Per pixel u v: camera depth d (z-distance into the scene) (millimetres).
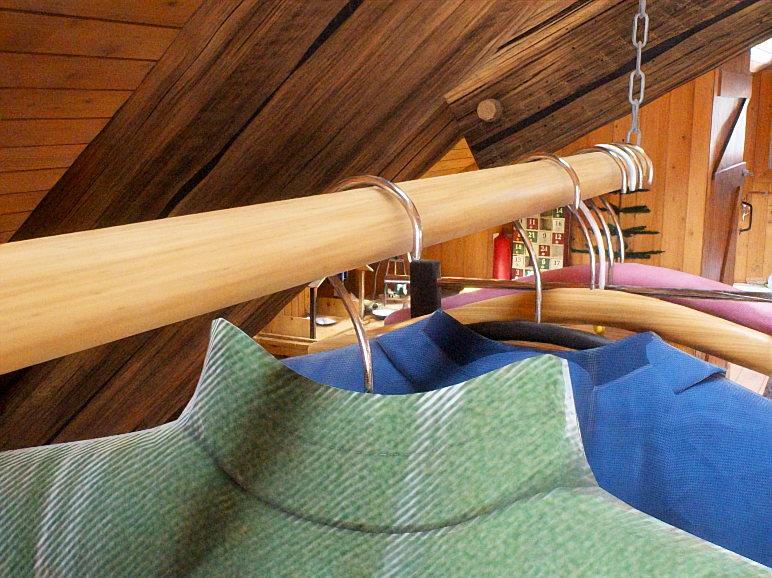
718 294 682
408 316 812
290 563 384
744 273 7482
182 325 1264
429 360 593
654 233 4115
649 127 4283
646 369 544
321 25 1117
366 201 361
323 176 1145
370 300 4283
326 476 387
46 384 1381
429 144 1184
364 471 381
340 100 1119
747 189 7381
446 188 423
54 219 1331
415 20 1069
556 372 362
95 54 1637
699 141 4189
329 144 1136
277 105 1157
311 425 393
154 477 416
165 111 1225
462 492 364
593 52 1002
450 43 1056
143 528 410
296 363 646
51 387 1378
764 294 670
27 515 448
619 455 540
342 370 620
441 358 591
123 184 1271
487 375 369
